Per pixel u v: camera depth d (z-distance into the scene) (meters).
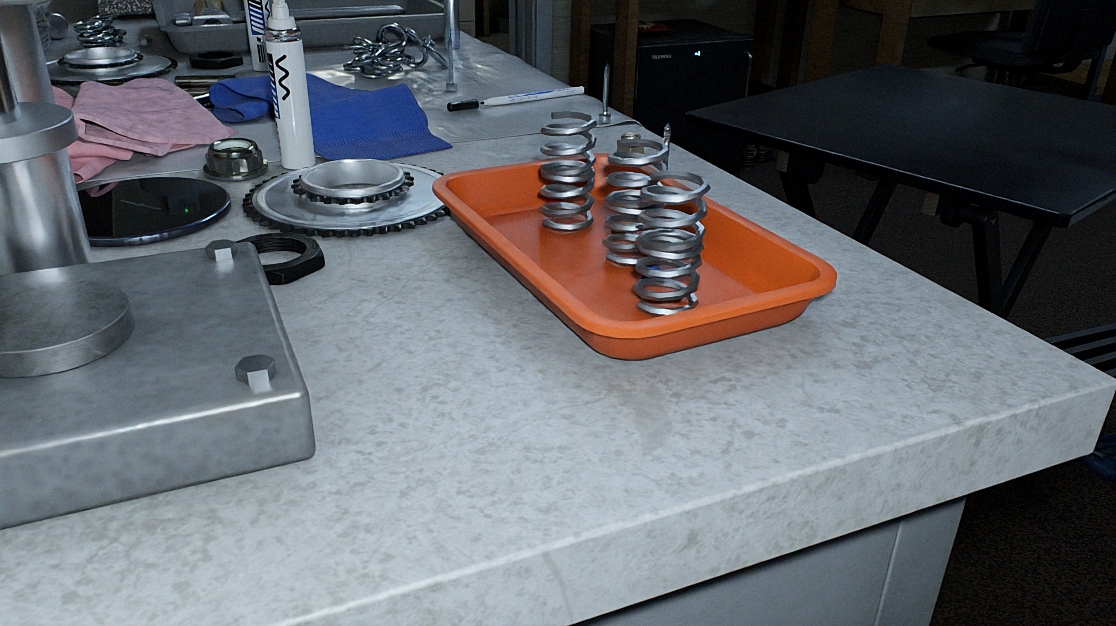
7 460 0.265
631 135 0.629
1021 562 1.559
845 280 0.450
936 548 0.424
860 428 0.334
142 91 0.688
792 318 0.399
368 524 0.282
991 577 1.525
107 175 0.570
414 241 0.485
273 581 0.259
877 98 1.577
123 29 1.023
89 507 0.283
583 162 0.498
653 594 0.305
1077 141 1.357
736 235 0.452
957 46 3.463
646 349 0.365
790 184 1.496
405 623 0.264
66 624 0.244
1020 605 1.469
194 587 0.257
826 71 3.322
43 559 0.266
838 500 0.325
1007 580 1.519
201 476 0.294
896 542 0.409
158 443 0.283
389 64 0.801
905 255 2.754
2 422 0.276
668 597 0.357
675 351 0.378
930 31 4.054
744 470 0.310
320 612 0.250
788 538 0.322
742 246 0.448
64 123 0.286
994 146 1.326
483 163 0.608
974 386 0.362
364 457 0.313
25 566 0.263
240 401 0.290
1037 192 1.145
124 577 0.260
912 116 1.471
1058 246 2.838
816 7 3.271
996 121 1.452
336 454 0.314
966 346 0.391
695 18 3.540
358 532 0.278
